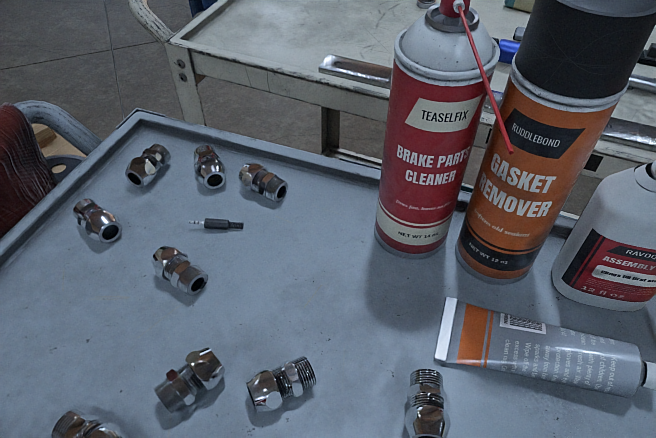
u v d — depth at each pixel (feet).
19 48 7.605
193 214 1.551
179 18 8.221
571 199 5.423
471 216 1.292
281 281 1.382
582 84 0.894
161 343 1.258
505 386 1.179
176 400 1.096
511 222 1.184
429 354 1.235
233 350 1.244
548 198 1.111
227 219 1.537
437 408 1.058
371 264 1.420
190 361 1.125
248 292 1.359
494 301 1.336
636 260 1.146
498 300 1.338
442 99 1.018
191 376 1.112
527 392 1.170
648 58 2.091
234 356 1.234
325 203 1.580
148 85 6.923
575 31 0.840
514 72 0.985
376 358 1.228
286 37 2.279
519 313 1.311
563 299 1.339
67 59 7.387
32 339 1.267
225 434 1.109
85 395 1.170
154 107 6.580
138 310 1.323
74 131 1.801
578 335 1.172
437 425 1.037
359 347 1.248
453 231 1.500
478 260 1.335
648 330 1.276
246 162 1.712
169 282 1.382
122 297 1.350
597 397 1.161
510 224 1.190
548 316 1.305
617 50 0.844
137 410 1.146
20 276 1.398
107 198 1.600
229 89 6.849
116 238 1.476
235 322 1.297
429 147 1.115
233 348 1.248
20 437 1.107
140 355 1.237
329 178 1.657
